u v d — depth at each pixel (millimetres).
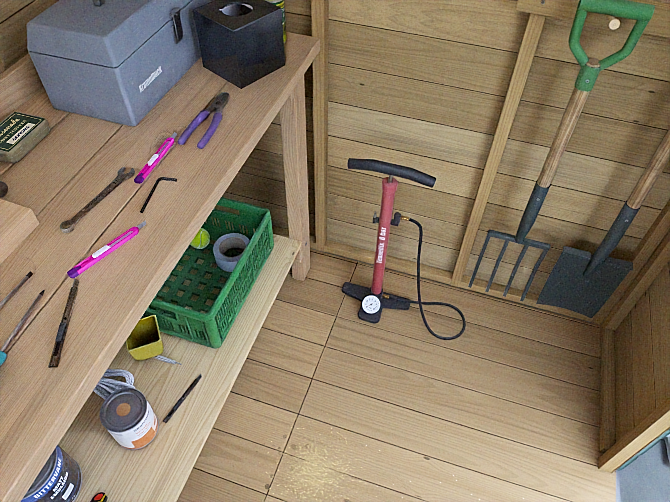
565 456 1493
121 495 1205
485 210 1614
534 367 1671
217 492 1418
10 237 826
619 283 1527
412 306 1817
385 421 1553
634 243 1522
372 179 1669
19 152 970
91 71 970
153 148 1006
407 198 1681
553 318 1791
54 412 669
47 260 828
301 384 1626
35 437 648
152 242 855
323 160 1630
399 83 1390
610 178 1393
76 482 1192
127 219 887
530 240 1516
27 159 983
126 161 981
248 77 1131
